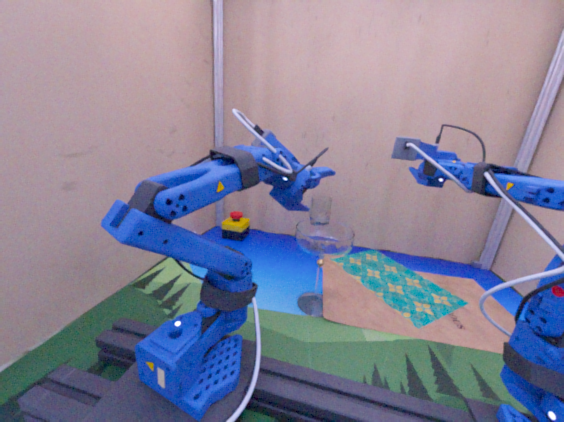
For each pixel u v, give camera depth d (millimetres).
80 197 350
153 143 481
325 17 575
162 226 169
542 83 517
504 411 222
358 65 588
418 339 377
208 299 249
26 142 281
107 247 405
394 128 604
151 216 169
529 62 510
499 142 562
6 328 287
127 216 162
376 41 563
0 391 260
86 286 377
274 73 635
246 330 368
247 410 260
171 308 402
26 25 268
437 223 648
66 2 301
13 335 294
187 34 531
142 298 421
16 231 284
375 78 583
